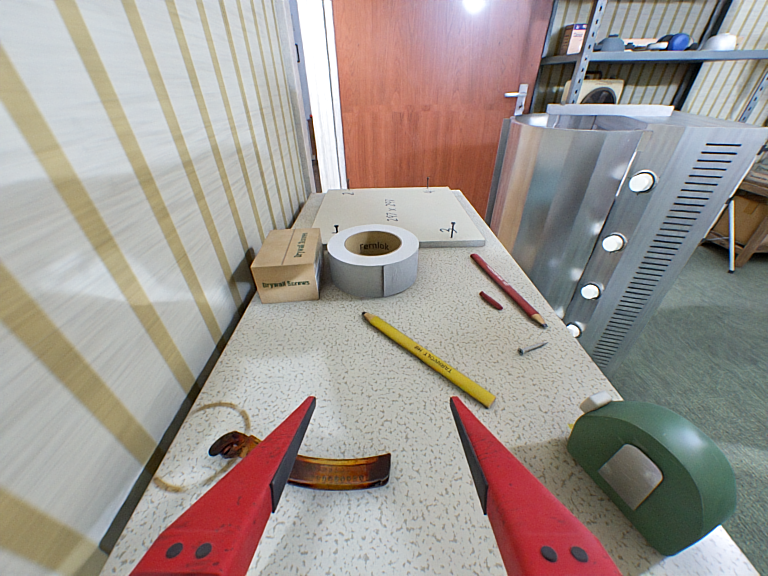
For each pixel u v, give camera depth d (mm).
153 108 255
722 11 1533
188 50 306
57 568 171
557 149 754
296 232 423
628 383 1264
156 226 255
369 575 170
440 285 407
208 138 338
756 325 1547
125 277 222
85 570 187
